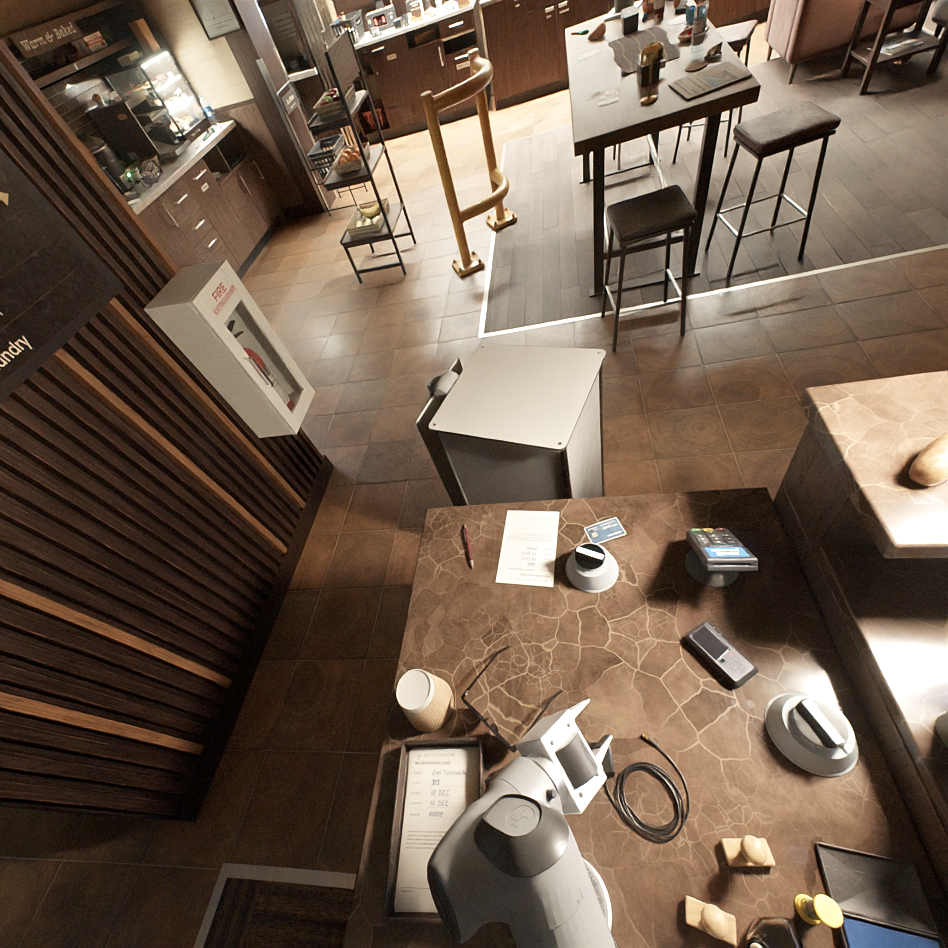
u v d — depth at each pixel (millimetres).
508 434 1349
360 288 4158
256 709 1961
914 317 2402
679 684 923
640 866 788
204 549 1841
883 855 742
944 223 2762
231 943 1537
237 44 4544
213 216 4528
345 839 1612
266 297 4480
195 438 1840
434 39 5839
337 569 2294
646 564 1083
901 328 2379
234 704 1947
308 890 1560
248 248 4935
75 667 1410
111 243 1619
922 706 753
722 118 4319
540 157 4917
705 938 731
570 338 2989
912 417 826
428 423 1605
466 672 1030
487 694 992
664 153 4222
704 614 990
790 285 2768
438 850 566
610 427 2436
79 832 1856
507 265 3771
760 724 861
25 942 1690
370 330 3675
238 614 2025
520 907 492
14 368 1312
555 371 1473
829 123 2429
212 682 1868
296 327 3985
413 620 1138
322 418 3107
